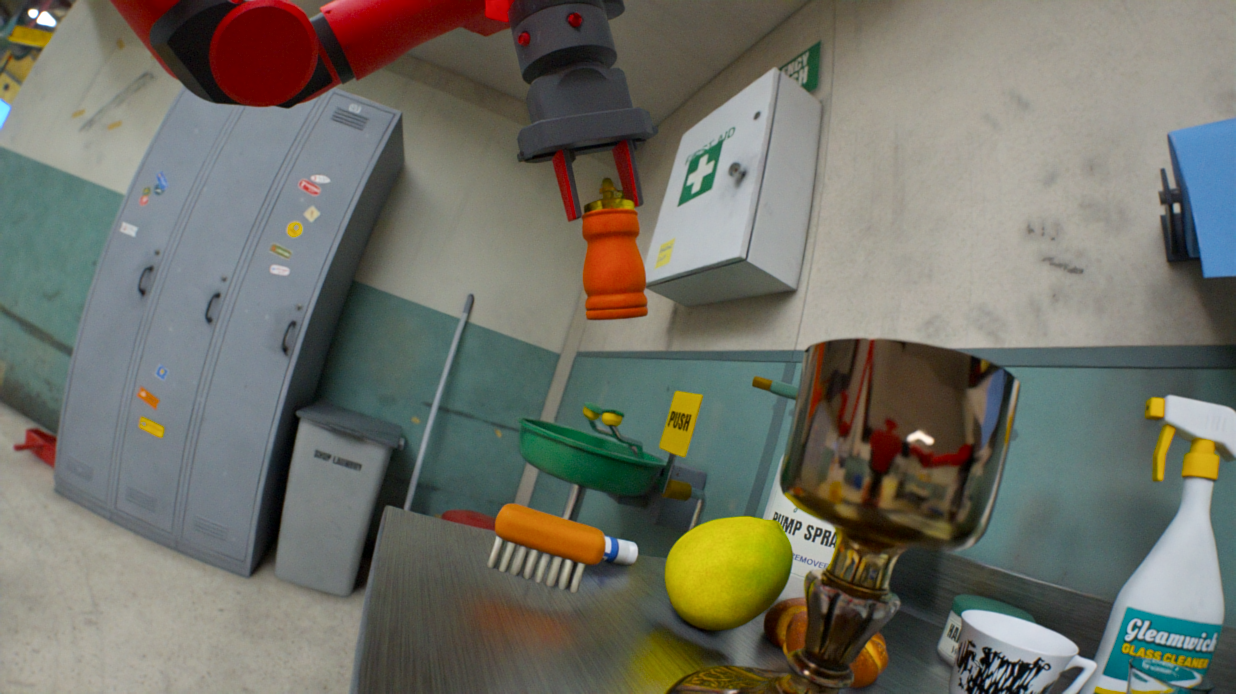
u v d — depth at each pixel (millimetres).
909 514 127
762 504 717
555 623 254
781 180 806
